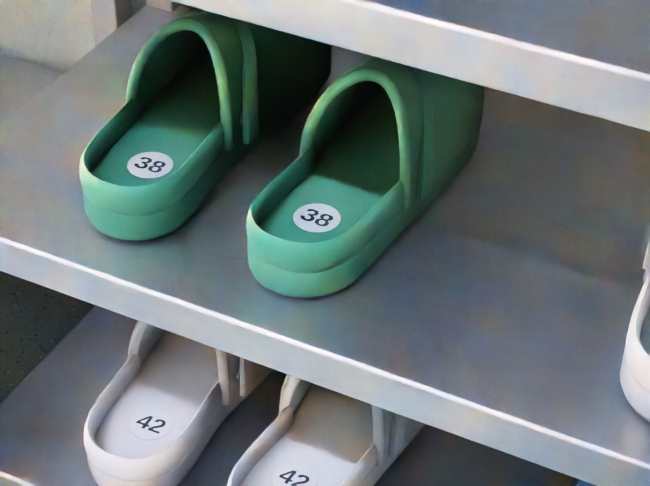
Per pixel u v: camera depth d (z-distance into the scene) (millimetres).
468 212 986
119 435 1112
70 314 1440
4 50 1355
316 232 922
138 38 1154
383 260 944
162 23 1173
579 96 694
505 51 699
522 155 1039
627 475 819
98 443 1105
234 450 1139
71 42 1311
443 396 851
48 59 1336
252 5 752
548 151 1043
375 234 923
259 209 920
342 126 1015
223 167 1002
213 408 1129
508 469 1129
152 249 949
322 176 969
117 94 1091
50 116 1066
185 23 978
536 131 1063
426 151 941
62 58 1327
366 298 915
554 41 694
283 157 1032
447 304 912
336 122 1002
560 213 987
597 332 894
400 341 884
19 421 1159
